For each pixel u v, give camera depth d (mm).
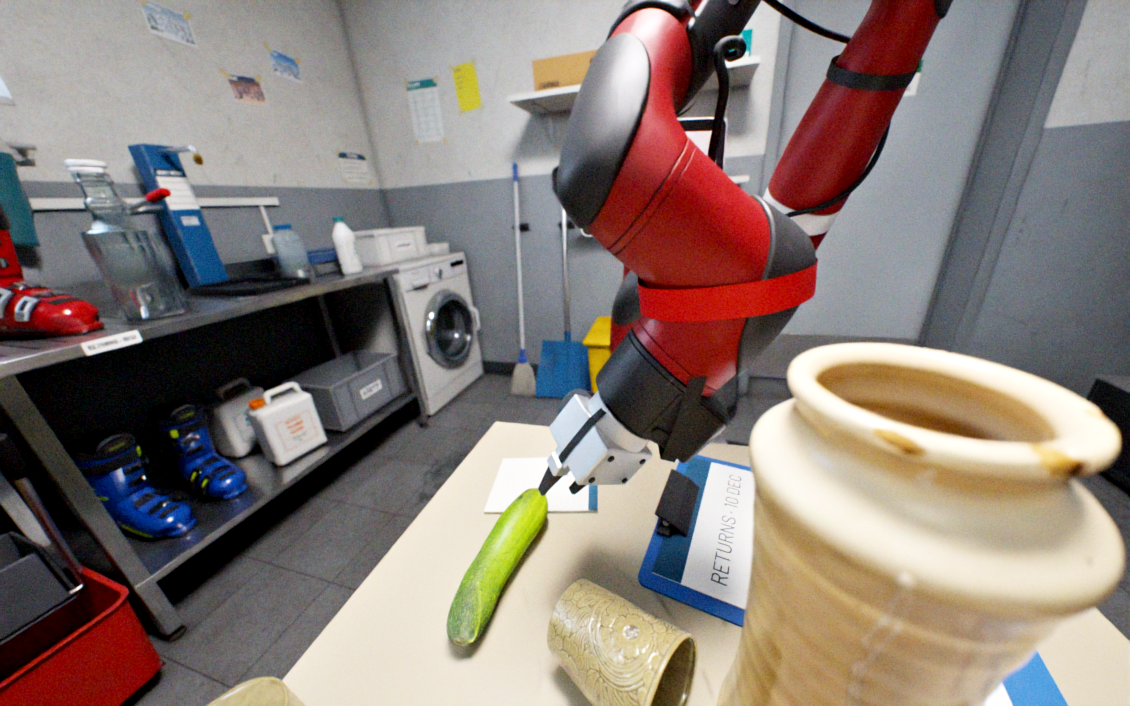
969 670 119
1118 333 1633
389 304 1832
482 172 2188
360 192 2266
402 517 1479
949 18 1596
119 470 1093
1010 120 1551
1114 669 285
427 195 2344
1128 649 296
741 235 224
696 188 215
